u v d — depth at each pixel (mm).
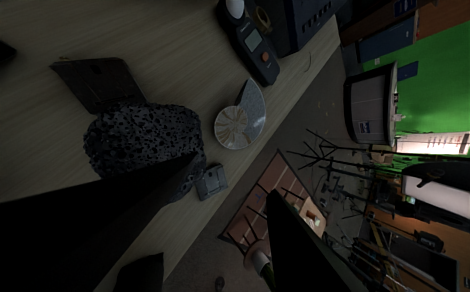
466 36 2230
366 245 4613
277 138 1634
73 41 122
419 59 2737
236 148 232
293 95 333
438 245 2359
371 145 5025
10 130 107
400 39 2473
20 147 110
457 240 3624
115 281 156
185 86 182
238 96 214
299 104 1854
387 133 2590
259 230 1584
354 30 2222
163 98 168
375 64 3224
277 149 1644
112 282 154
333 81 2457
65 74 110
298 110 1853
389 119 2337
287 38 244
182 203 194
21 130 110
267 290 1806
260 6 232
